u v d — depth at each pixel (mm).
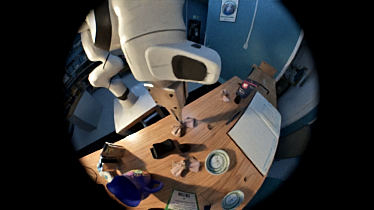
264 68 850
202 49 62
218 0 701
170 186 113
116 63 257
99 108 996
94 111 787
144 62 52
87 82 1182
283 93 1308
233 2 548
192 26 3011
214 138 243
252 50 916
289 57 366
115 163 97
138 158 163
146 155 179
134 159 156
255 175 103
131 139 207
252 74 656
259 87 491
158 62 53
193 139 241
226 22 983
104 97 1382
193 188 112
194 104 353
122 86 352
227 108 340
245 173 125
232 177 127
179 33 53
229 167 158
